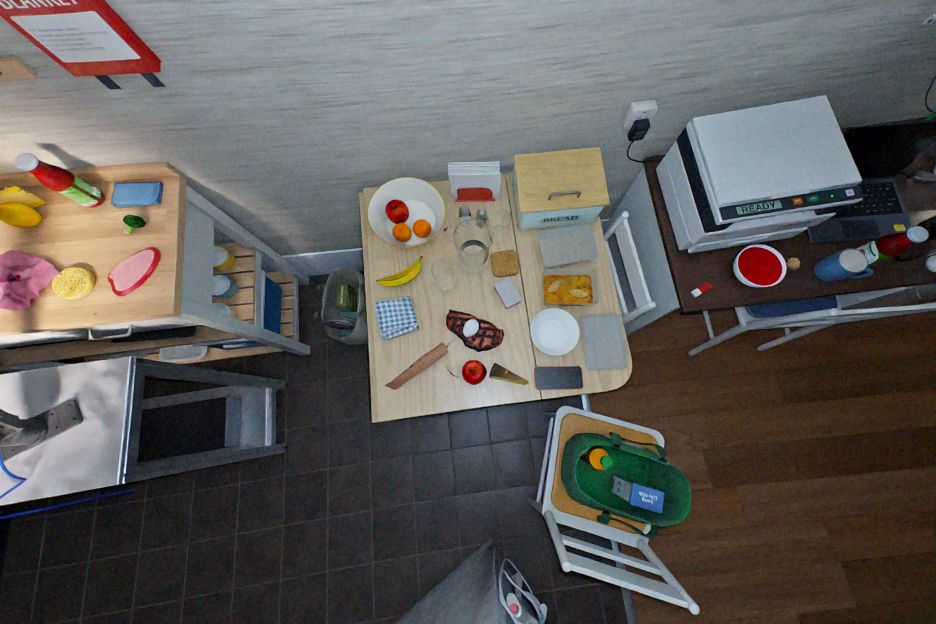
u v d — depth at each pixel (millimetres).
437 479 1846
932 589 1762
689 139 1210
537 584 1746
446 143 1248
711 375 1974
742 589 1751
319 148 1208
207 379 1412
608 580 1051
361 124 1135
